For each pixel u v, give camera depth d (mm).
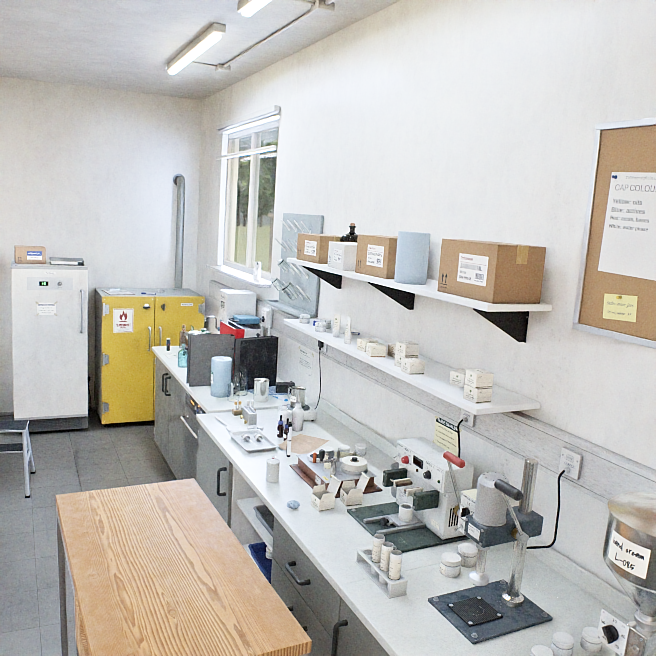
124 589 1712
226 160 5618
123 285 6170
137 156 6009
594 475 1949
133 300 5623
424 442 2470
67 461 4971
